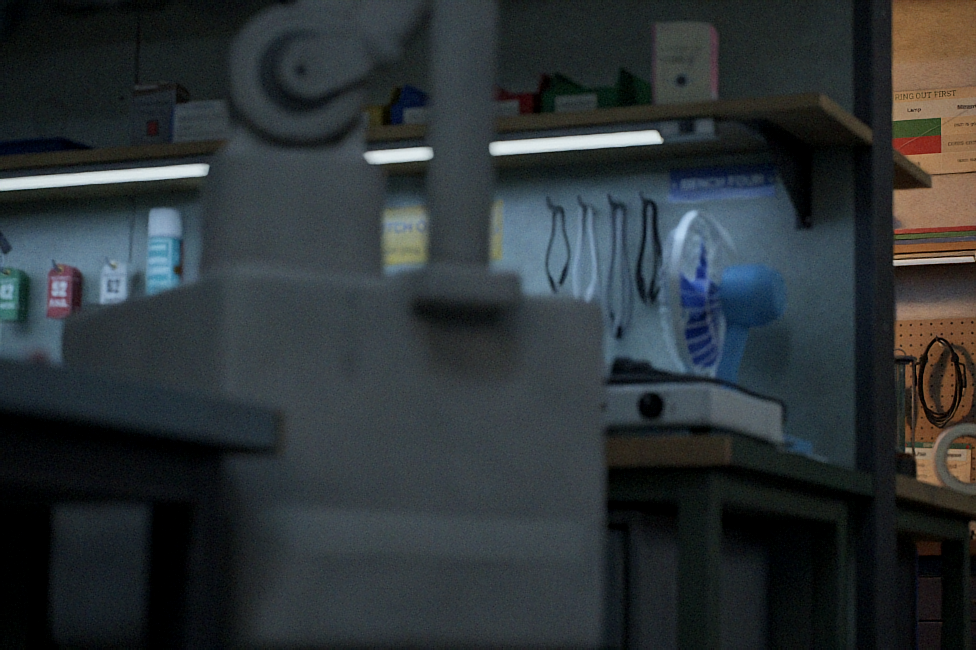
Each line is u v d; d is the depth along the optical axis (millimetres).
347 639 1839
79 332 2077
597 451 1965
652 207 3580
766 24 3575
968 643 4048
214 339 1835
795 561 3459
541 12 3721
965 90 6058
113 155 3684
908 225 6079
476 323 1921
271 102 2004
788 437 3318
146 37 3997
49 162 3728
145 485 1649
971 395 5952
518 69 3724
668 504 3006
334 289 1864
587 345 1970
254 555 1808
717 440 2843
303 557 1827
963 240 5798
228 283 1830
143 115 3775
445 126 1900
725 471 2930
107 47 4024
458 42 1905
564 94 3436
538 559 1926
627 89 3472
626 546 2949
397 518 1868
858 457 3438
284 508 1823
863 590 3412
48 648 3843
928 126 6085
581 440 1957
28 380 1472
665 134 3343
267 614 1808
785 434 3487
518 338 1938
